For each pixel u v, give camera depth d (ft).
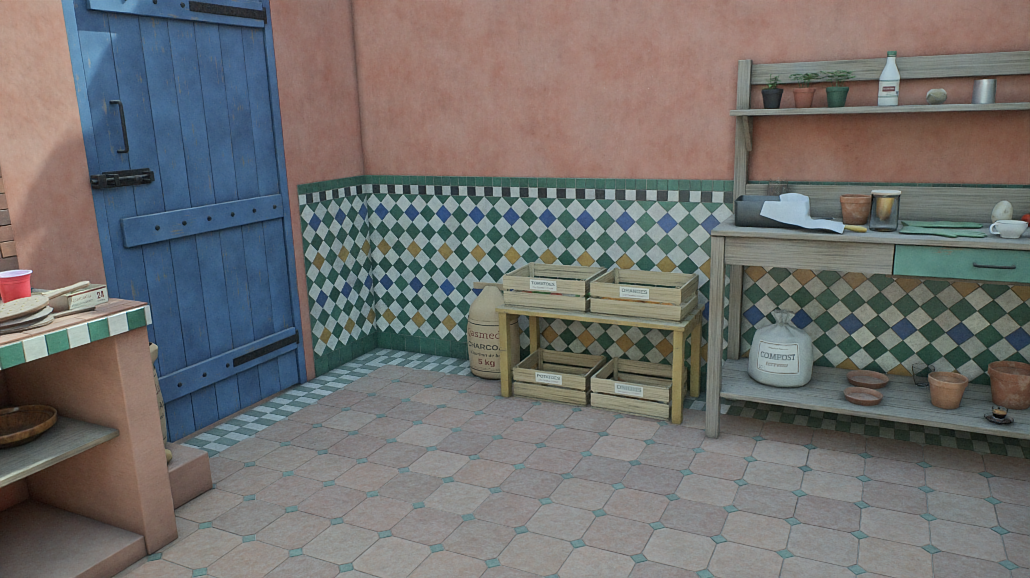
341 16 12.658
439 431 10.486
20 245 8.219
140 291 9.647
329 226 12.758
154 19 9.530
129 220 9.349
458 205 12.794
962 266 8.296
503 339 11.429
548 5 11.344
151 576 7.366
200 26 10.165
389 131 13.105
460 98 12.350
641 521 8.073
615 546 7.629
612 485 8.856
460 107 12.386
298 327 12.300
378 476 9.245
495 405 11.341
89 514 8.033
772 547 7.532
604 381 10.926
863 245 8.699
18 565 7.215
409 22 12.456
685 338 10.391
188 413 10.477
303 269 12.293
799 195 9.770
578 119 11.533
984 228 8.894
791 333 9.882
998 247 8.060
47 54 8.324
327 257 12.771
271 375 11.874
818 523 7.932
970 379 9.913
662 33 10.697
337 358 13.220
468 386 12.153
